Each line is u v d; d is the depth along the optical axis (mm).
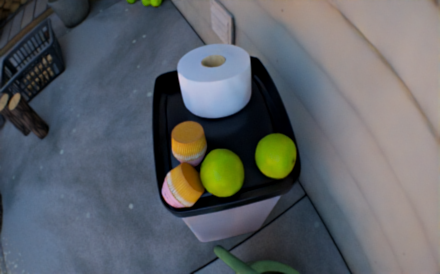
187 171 381
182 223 824
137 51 1182
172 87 571
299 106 673
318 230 773
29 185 914
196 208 404
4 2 1518
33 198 886
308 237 768
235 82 438
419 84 262
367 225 543
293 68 609
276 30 604
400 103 325
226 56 486
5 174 947
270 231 791
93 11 1414
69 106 1077
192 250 783
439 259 278
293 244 764
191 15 1167
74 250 791
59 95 1117
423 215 322
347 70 424
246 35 750
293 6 487
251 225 679
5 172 952
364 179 497
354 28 362
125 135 982
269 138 387
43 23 1112
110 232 820
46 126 1015
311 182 780
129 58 1166
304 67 567
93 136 993
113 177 909
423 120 284
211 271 750
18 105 798
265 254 760
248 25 714
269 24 619
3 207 869
